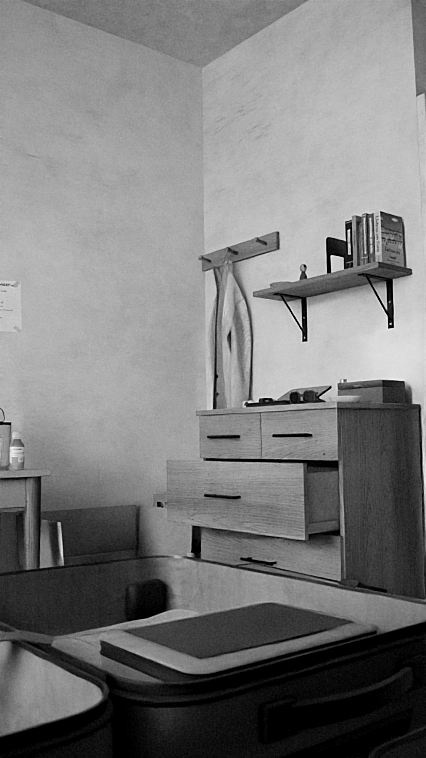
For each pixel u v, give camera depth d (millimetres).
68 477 3121
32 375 3051
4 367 2976
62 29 3251
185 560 1209
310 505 2291
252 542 2648
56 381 3118
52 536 2682
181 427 3513
